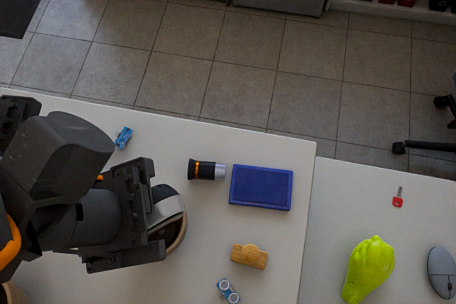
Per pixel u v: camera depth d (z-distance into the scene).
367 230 0.821
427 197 0.844
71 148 0.262
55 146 0.250
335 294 0.776
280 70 1.849
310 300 0.773
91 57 1.908
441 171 1.640
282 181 0.677
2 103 0.436
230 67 1.863
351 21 1.946
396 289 0.776
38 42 1.951
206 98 1.803
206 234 0.659
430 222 0.823
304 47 1.895
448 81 1.802
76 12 2.016
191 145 0.721
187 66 1.872
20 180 0.257
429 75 1.816
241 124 1.748
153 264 0.643
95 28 1.974
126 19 1.990
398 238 0.813
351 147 1.692
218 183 0.692
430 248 0.803
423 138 1.698
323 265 0.797
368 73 1.829
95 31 1.967
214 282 0.630
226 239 0.655
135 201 0.367
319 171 0.873
